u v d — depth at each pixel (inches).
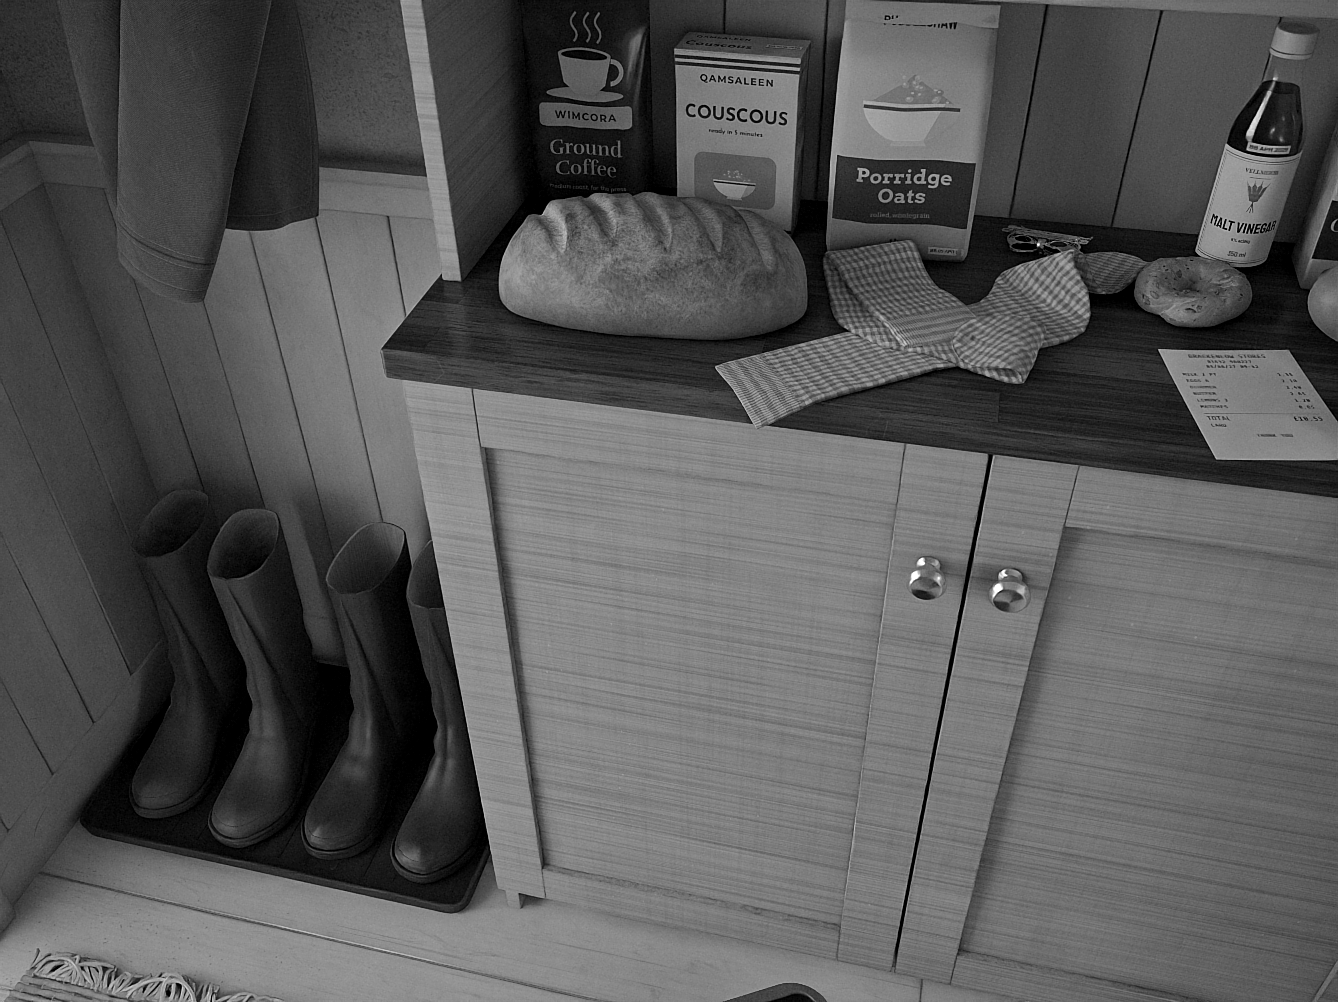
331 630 74.08
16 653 60.74
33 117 56.24
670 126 47.31
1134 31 41.14
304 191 48.58
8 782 61.48
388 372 40.06
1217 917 48.42
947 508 38.57
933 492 38.31
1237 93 41.57
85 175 56.92
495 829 56.60
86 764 67.06
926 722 44.99
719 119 42.96
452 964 59.84
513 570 45.72
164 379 64.41
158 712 71.59
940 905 51.88
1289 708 40.73
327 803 64.75
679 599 44.54
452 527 44.61
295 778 67.03
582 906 59.04
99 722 67.82
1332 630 38.30
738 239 38.14
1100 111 43.04
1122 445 35.04
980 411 36.17
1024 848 48.65
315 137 48.48
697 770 50.63
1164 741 43.08
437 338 40.01
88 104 44.63
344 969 59.74
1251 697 40.83
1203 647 39.99
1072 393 36.83
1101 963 52.21
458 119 40.63
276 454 65.89
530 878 58.55
